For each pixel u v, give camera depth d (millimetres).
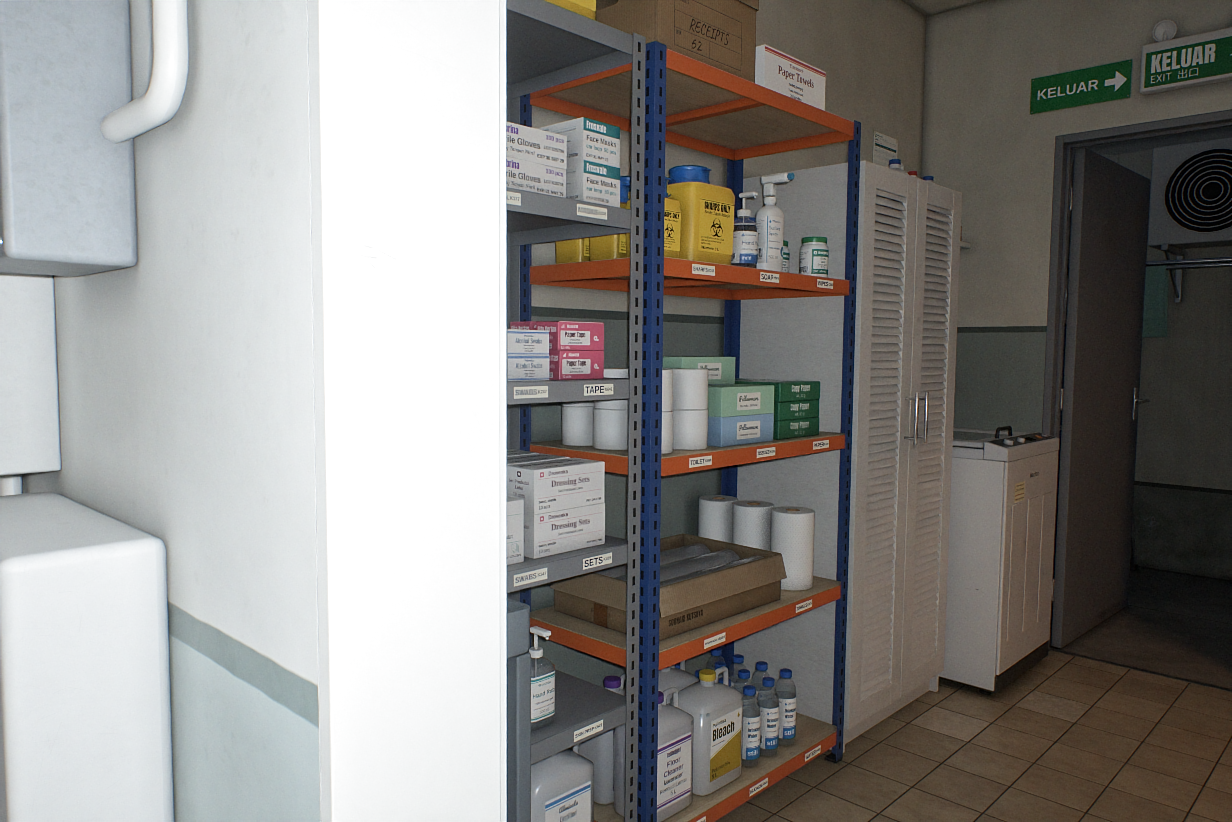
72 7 616
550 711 1804
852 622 2641
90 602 606
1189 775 2565
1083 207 3508
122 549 621
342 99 466
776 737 2443
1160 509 4997
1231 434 4746
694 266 1993
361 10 471
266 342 516
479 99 530
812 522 2519
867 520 2698
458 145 521
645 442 1930
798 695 2780
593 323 1830
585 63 1955
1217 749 2736
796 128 2528
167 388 631
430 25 503
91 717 611
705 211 2083
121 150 644
